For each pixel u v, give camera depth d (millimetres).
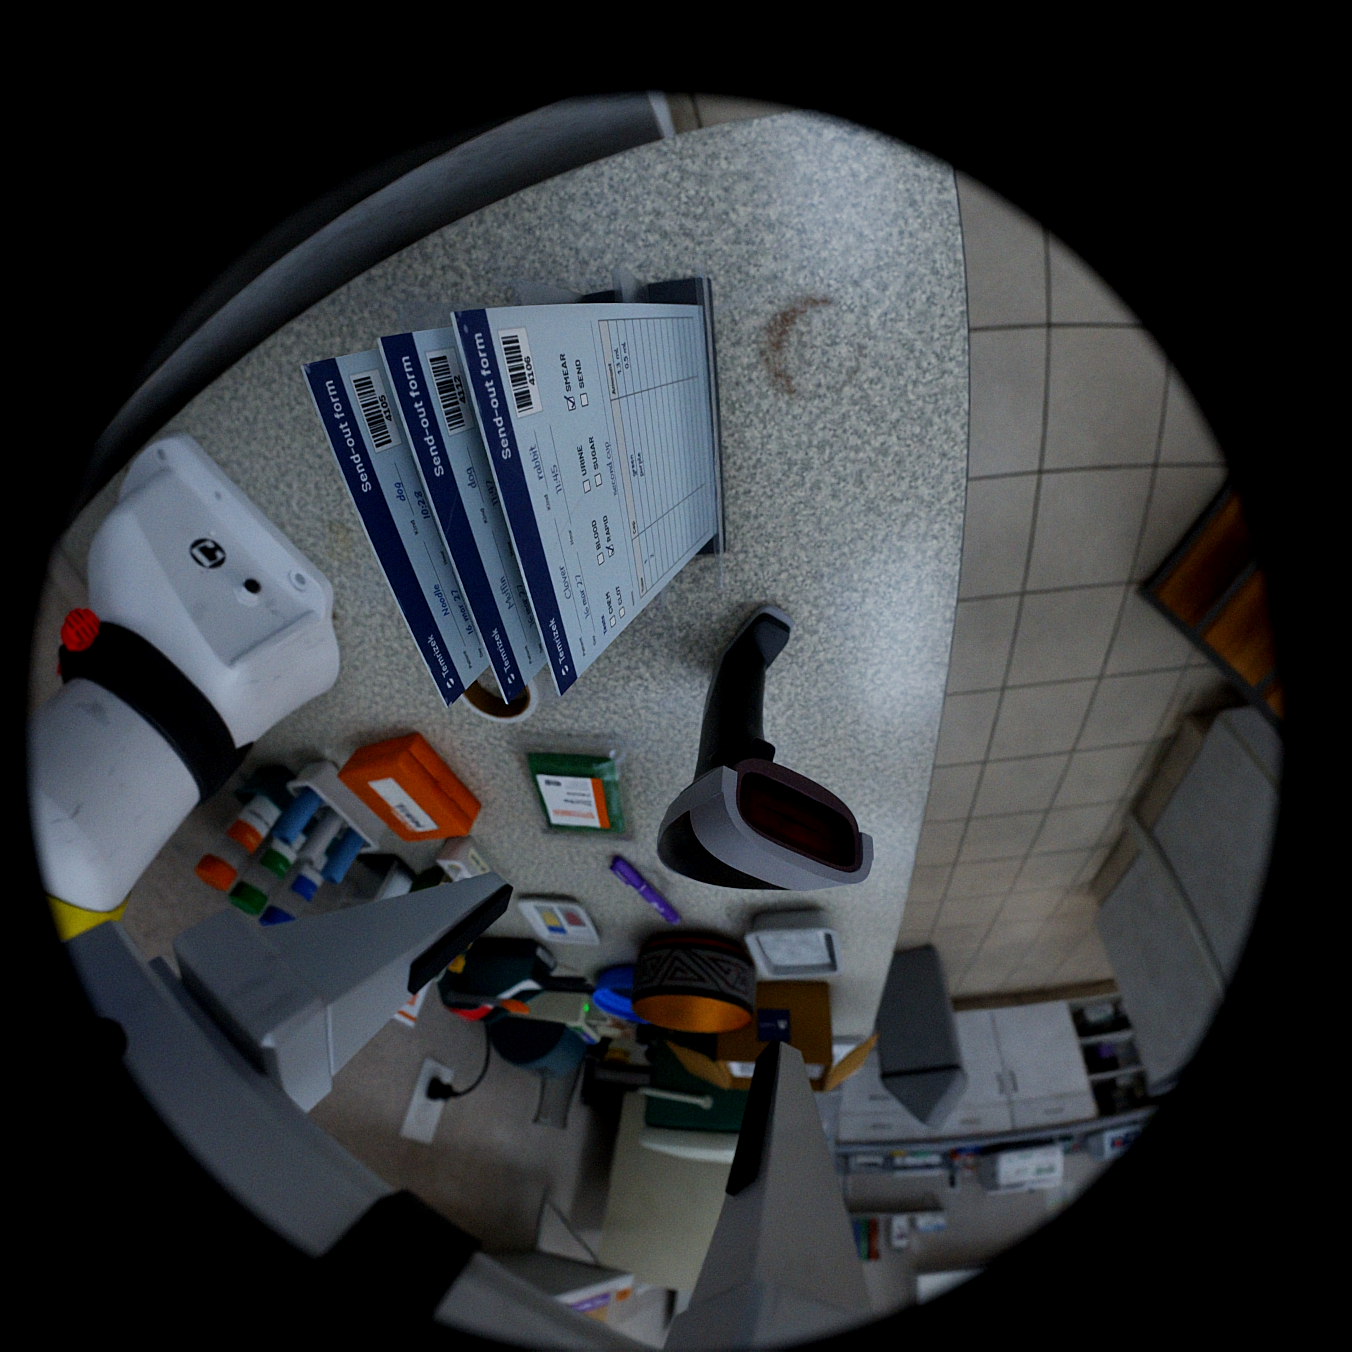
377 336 202
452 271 182
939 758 1456
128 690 206
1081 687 1204
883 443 213
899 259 159
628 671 326
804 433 216
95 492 335
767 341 192
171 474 241
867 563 254
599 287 184
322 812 458
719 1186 976
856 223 153
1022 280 651
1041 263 620
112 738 194
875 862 436
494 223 167
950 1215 2197
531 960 643
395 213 184
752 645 282
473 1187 727
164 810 222
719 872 190
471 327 91
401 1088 641
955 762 1458
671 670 321
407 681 359
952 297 165
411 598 137
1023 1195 2121
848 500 234
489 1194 761
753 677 270
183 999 57
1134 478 830
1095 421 781
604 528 157
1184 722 1194
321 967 69
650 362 158
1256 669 799
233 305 192
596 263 177
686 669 319
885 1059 2041
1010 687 1248
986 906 2004
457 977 653
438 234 170
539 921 604
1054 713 1277
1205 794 1118
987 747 1399
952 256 154
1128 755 1332
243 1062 54
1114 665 1139
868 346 186
